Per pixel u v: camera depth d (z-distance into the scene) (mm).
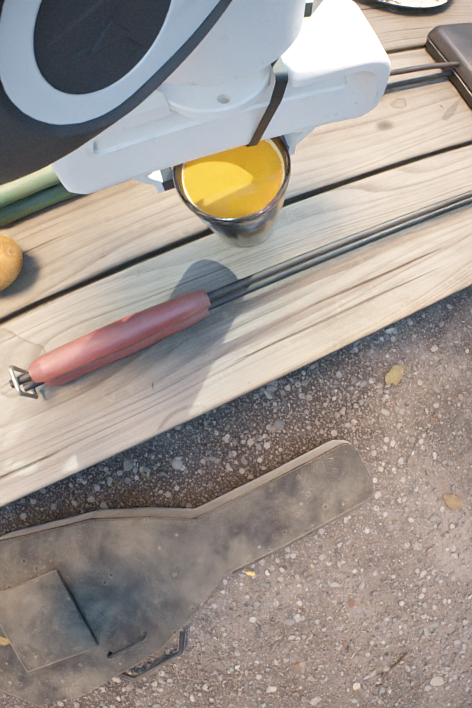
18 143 70
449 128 512
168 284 426
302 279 445
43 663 833
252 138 257
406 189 484
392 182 483
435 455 1199
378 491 1163
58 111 71
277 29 148
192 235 442
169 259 430
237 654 1032
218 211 300
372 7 541
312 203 463
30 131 68
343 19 201
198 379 413
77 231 423
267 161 299
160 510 1001
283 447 1148
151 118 211
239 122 240
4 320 408
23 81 59
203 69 155
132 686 979
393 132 497
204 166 300
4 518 1017
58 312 406
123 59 75
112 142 223
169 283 426
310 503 1002
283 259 447
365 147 487
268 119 233
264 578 1081
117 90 80
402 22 543
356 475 1028
